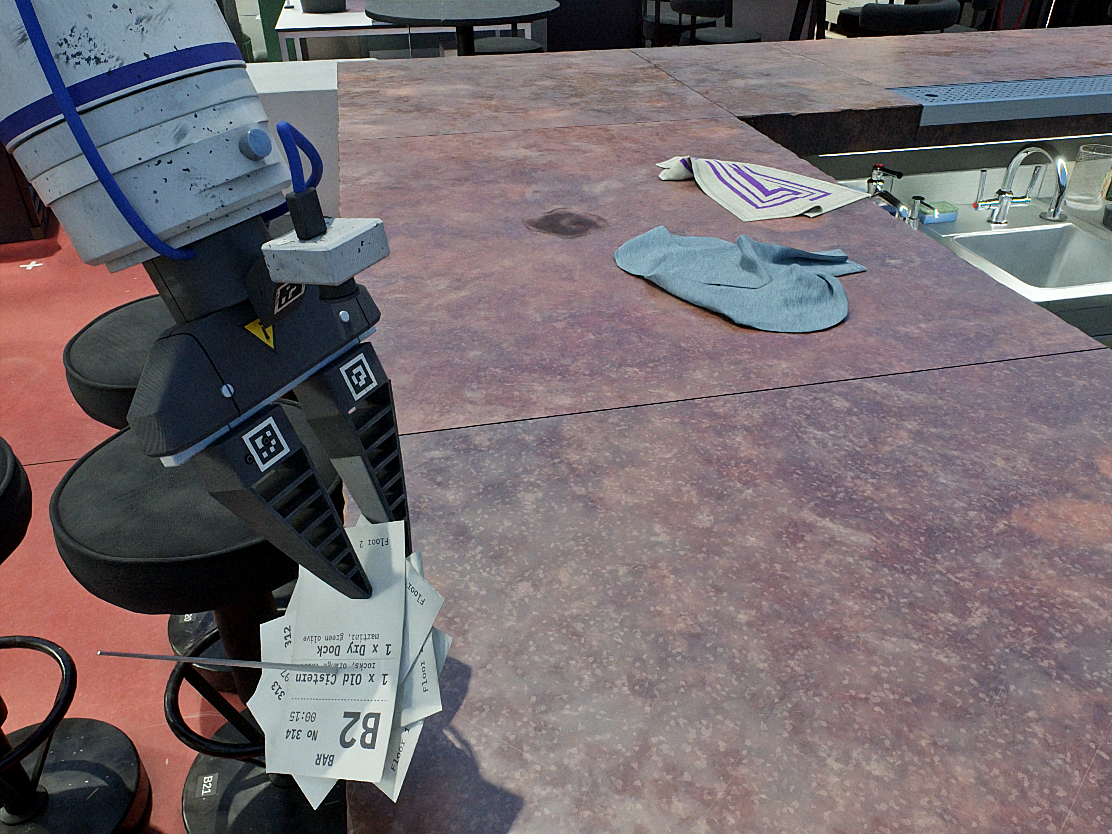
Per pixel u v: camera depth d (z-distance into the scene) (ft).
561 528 2.046
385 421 1.469
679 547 1.987
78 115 0.999
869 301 3.100
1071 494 2.147
